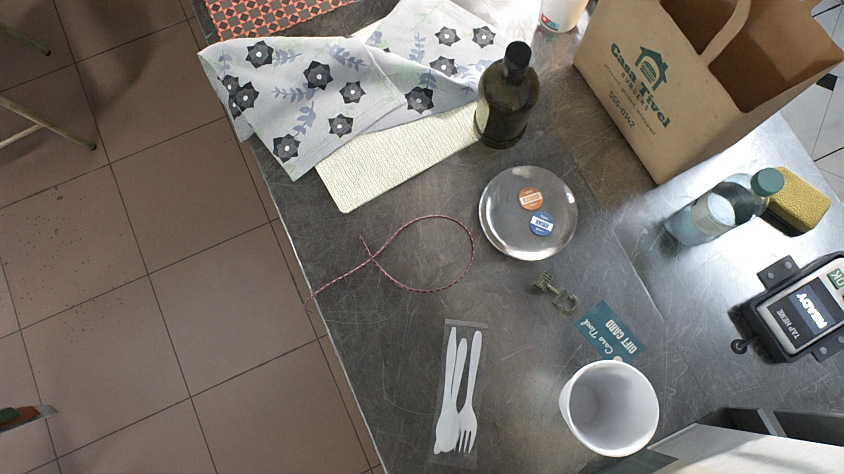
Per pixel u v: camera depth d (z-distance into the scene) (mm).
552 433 762
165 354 1722
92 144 1866
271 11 921
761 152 898
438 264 819
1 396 1692
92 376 1706
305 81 860
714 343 825
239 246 1805
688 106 721
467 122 869
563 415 696
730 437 655
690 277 849
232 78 880
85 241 1809
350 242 827
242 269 1786
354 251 824
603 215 838
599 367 672
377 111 869
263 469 1642
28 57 1970
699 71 672
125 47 1980
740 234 865
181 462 1646
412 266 819
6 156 1880
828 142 1892
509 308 804
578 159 895
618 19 765
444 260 821
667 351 789
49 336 1735
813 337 789
